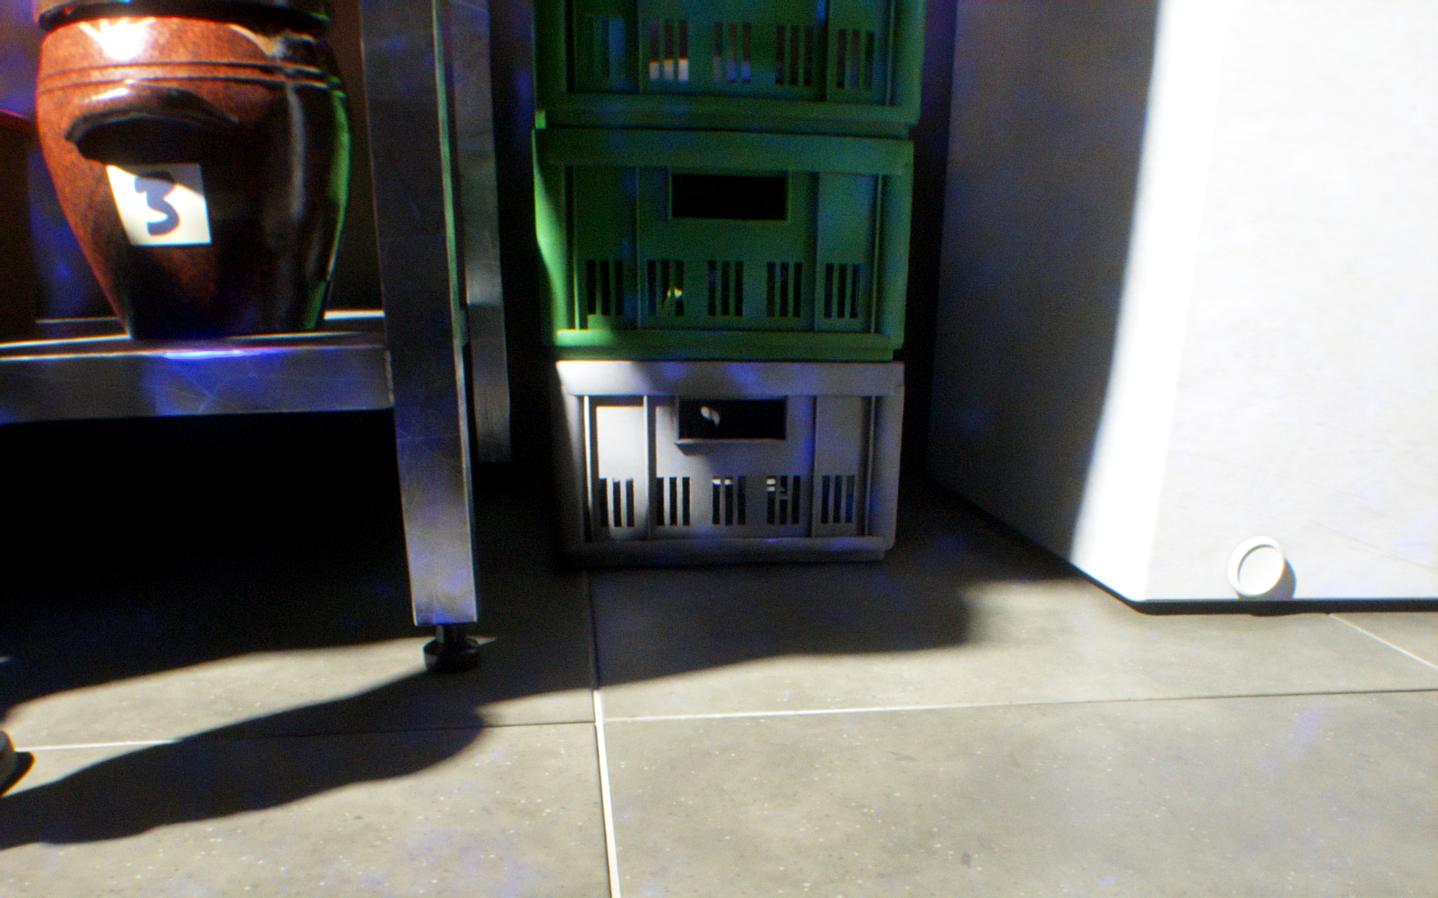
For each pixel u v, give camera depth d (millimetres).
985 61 1072
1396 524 875
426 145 591
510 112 1178
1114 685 733
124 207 657
